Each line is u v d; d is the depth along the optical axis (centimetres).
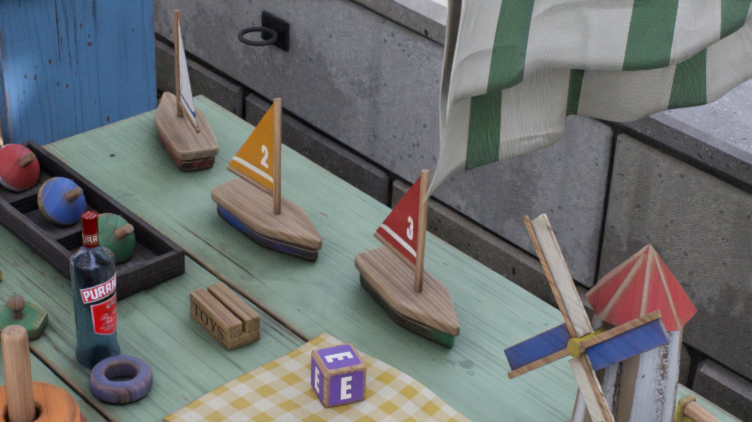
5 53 196.0
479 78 98.2
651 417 120.9
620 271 118.0
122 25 206.7
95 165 173.4
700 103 120.1
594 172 242.0
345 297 152.0
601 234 246.9
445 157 104.1
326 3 281.5
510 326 148.7
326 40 285.1
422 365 142.6
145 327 146.2
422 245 144.8
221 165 174.6
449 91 93.6
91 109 209.0
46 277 153.1
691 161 227.4
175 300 150.4
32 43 198.2
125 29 207.3
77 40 202.8
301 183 171.6
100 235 152.8
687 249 231.9
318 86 291.6
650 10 101.8
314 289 153.1
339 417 135.3
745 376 231.6
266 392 138.1
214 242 160.1
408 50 267.7
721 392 235.2
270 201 161.5
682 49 104.7
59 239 154.7
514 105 108.8
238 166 162.1
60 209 159.0
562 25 102.2
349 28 278.6
